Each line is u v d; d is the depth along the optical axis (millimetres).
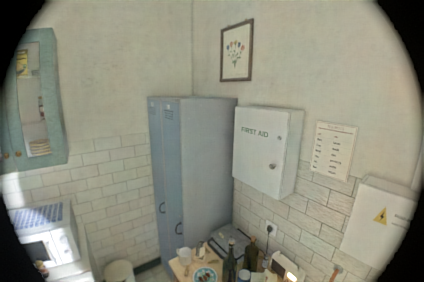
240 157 1148
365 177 699
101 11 1190
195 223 1315
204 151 1224
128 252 1719
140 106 1516
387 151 661
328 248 907
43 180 1196
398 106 608
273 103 1078
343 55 743
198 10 1519
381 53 623
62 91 1169
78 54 1176
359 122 737
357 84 720
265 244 1281
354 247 685
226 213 1494
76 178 1334
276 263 1075
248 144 1078
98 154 1399
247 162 1106
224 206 1460
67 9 1059
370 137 709
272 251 1235
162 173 1457
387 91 633
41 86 873
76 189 1347
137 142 1564
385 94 641
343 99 776
